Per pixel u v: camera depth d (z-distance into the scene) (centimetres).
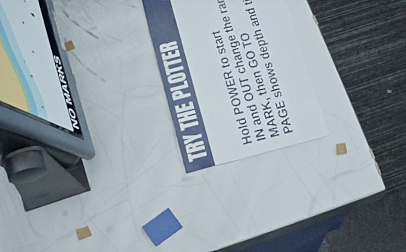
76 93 74.9
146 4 84.8
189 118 80.1
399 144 177.5
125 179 78.4
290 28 83.0
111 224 76.9
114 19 84.5
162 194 77.7
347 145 78.6
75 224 77.0
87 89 81.9
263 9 83.9
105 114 80.8
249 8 84.0
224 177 78.0
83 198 77.9
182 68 82.0
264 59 81.9
